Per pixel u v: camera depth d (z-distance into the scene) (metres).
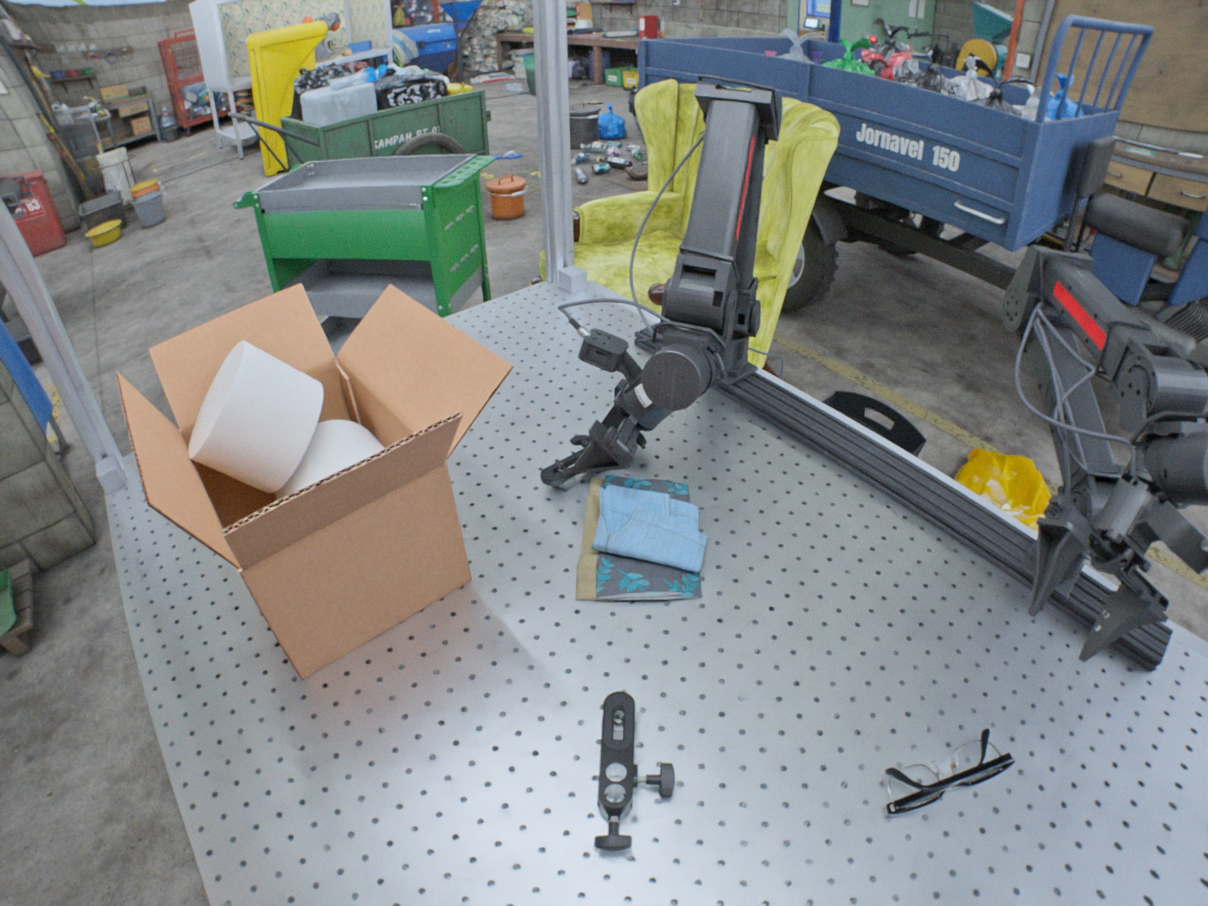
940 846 0.449
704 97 0.678
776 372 2.444
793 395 0.926
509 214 3.745
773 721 0.564
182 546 0.731
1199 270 1.736
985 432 2.148
